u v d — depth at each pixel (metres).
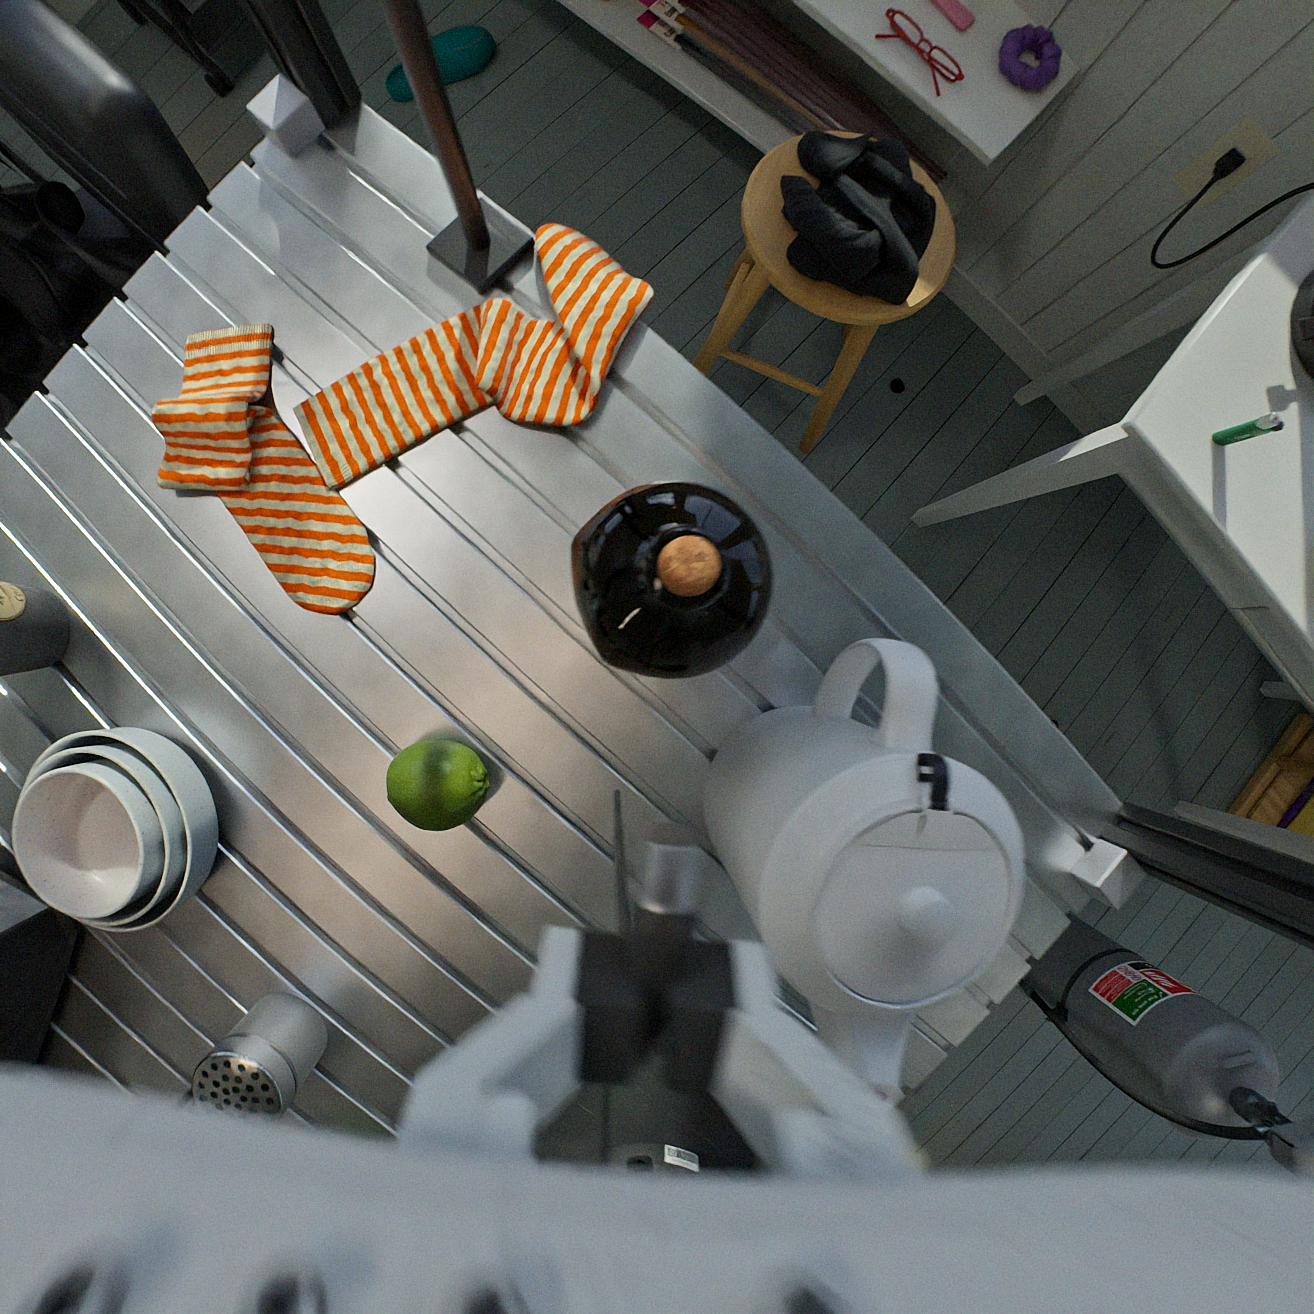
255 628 0.487
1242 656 1.450
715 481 0.497
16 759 0.481
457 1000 0.504
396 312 0.482
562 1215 0.051
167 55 1.286
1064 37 0.780
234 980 0.496
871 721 0.509
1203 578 1.437
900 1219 0.051
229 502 0.476
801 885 0.301
